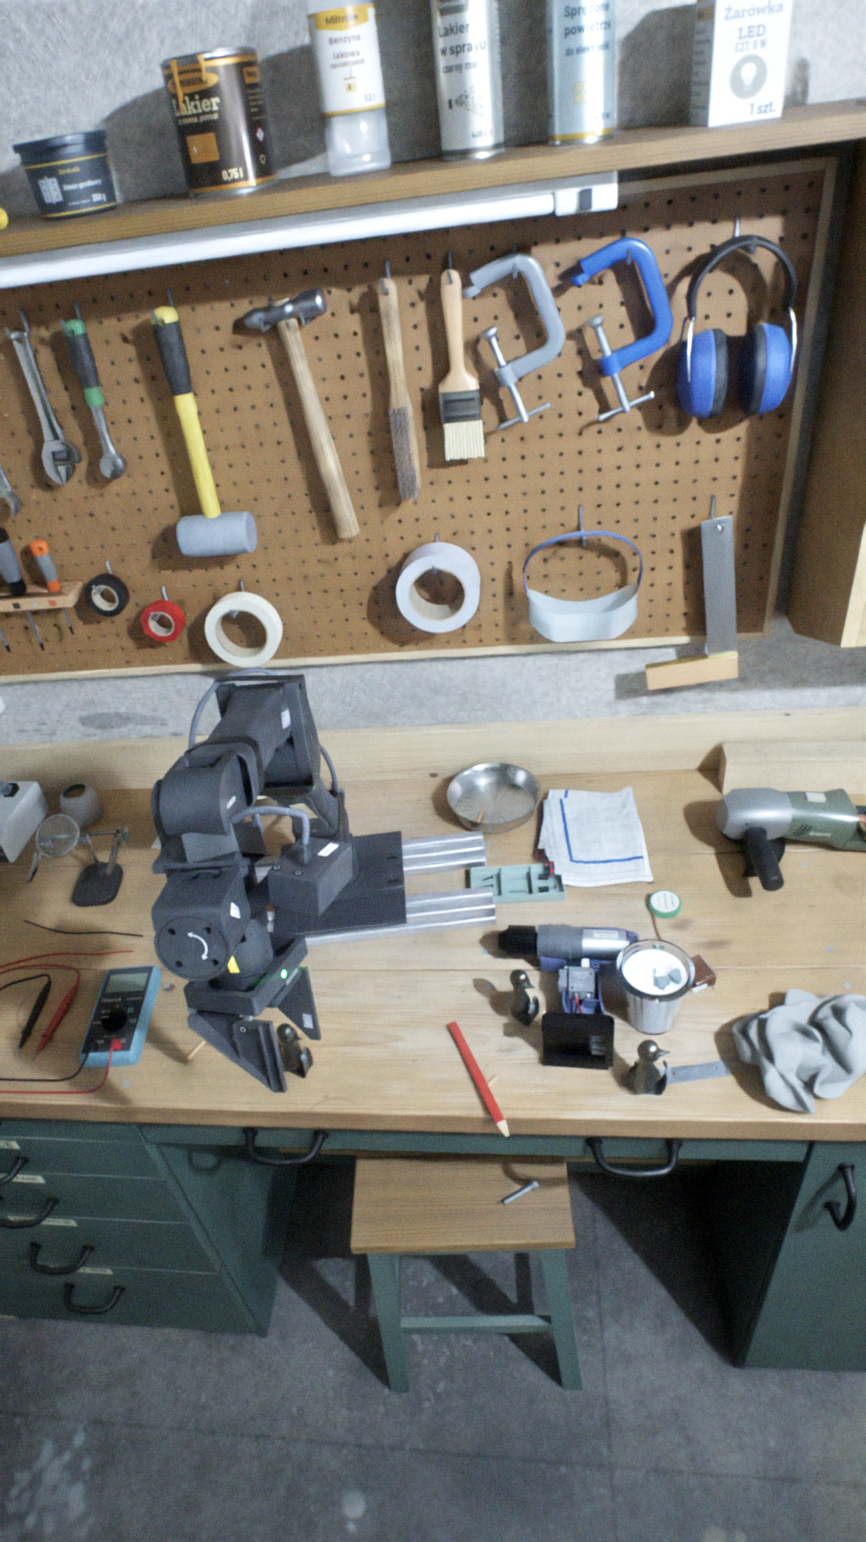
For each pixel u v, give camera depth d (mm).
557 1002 1141
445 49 843
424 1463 1502
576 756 1475
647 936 1207
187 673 1480
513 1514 1433
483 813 1424
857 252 961
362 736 1494
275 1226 1770
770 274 1018
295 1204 1890
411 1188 1318
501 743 1474
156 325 1072
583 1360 1593
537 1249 1298
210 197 921
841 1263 1232
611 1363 1584
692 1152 1091
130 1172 1276
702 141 800
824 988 1105
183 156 915
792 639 1329
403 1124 1060
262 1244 1686
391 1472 1498
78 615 1402
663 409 1122
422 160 965
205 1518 1479
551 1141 1107
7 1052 1187
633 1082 1011
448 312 1046
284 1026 1059
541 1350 1614
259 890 736
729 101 838
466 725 1474
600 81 845
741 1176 1451
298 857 706
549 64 854
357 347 1114
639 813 1400
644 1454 1473
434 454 1188
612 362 1053
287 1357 1658
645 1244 1736
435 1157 1351
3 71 991
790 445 1130
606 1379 1565
